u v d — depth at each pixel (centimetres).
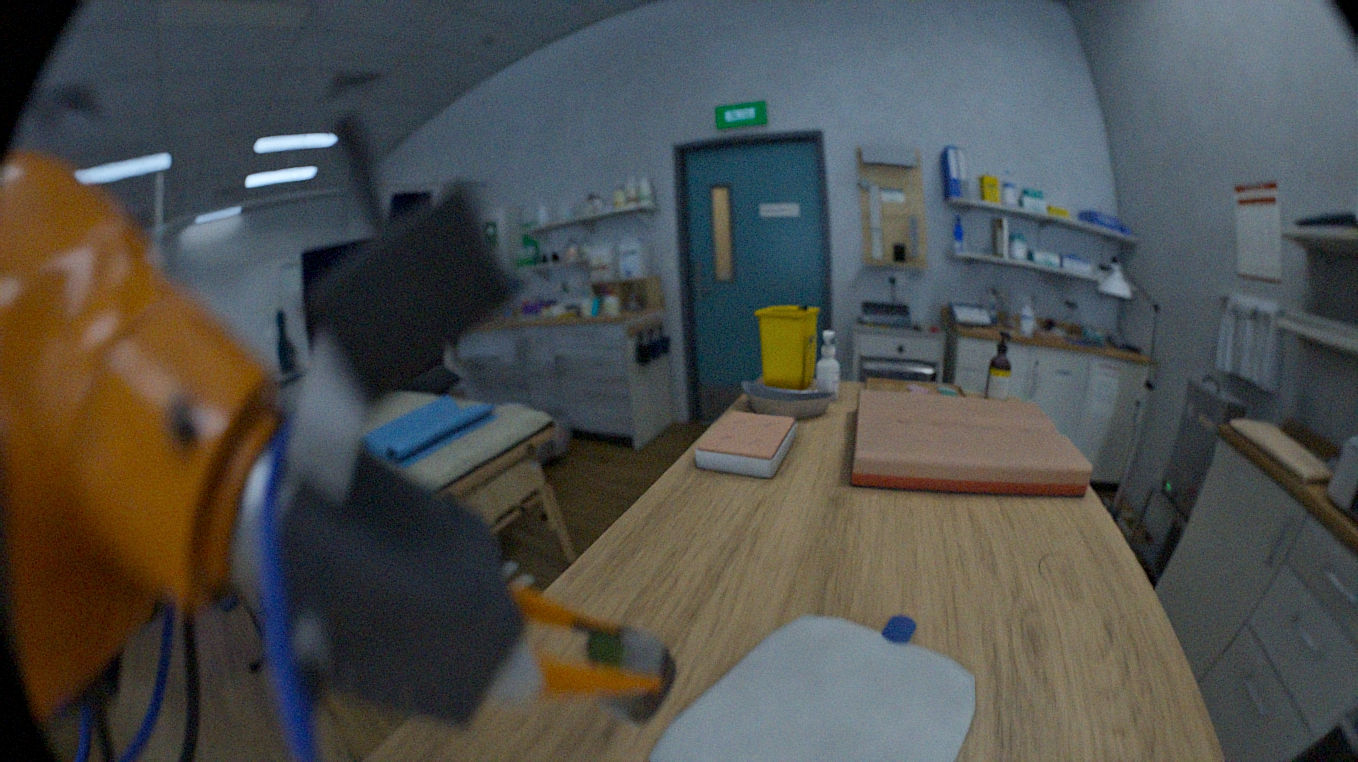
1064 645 21.4
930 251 220.3
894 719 21.1
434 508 12.3
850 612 33.4
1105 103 111.0
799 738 21.2
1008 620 27.1
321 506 6.8
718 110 232.7
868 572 38.3
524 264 324.4
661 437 302.0
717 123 236.6
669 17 215.8
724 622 34.0
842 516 48.4
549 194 305.9
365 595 6.8
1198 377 84.5
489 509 128.1
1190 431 70.3
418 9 129.6
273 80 93.8
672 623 34.1
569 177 294.1
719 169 260.5
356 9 90.2
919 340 195.5
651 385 292.2
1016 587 30.7
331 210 430.7
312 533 5.8
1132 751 7.6
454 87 281.3
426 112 312.3
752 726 22.8
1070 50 109.7
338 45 114.4
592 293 297.4
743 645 31.2
